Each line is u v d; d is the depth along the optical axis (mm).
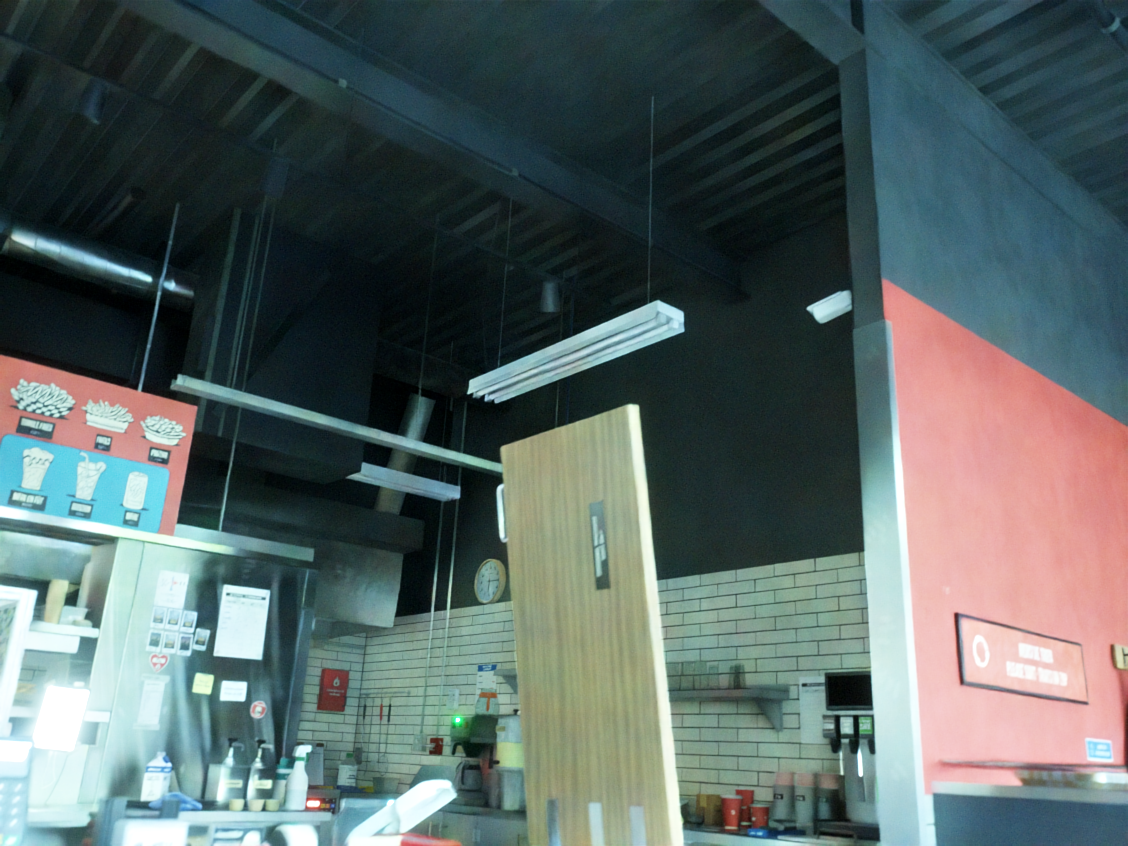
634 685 2102
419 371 6460
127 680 3885
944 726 2865
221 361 5056
